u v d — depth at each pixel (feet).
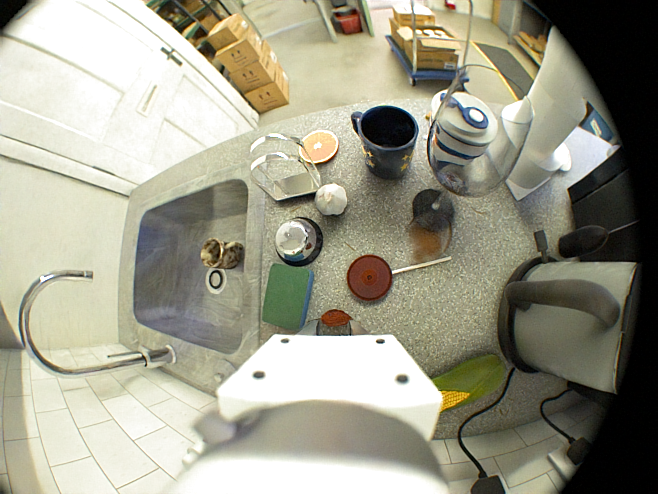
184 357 1.427
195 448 0.458
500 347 0.584
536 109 0.230
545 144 0.289
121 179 2.106
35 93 0.685
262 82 4.157
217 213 2.040
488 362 0.526
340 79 4.305
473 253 0.722
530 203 0.548
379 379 0.239
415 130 0.641
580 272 0.186
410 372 0.239
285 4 6.324
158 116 2.494
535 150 0.363
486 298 0.668
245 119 4.770
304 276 0.983
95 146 1.696
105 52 1.284
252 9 7.850
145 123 2.311
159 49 2.071
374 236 0.955
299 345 0.407
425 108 0.849
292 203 1.171
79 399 0.749
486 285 0.675
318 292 1.050
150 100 2.273
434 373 0.738
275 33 5.922
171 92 2.606
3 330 0.721
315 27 4.990
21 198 0.951
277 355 0.358
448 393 0.568
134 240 1.976
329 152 1.080
